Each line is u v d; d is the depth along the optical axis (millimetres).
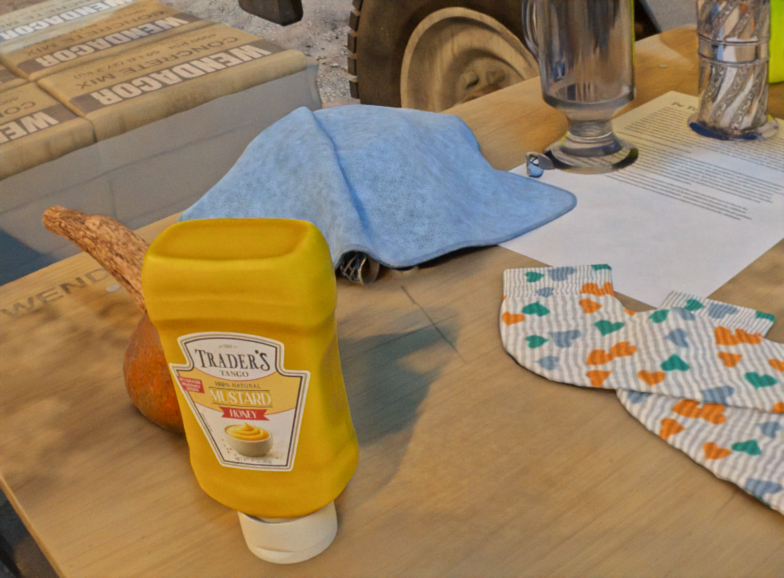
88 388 580
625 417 504
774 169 723
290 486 419
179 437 532
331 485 419
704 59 763
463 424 516
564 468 478
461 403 531
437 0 1826
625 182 728
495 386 540
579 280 612
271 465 416
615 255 641
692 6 1365
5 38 2197
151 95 1676
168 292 384
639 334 544
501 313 590
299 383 395
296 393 397
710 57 756
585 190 724
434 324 598
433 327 595
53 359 611
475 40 1844
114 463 518
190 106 1699
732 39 735
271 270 371
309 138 671
